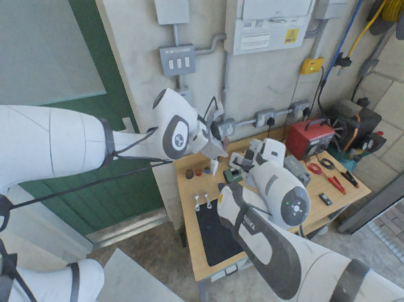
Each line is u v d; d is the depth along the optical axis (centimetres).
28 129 22.2
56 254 107.5
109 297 65.0
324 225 112.0
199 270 61.2
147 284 67.7
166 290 66.2
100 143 30.0
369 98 115.5
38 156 23.0
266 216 34.5
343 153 107.2
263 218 25.0
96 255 137.5
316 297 15.9
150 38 56.1
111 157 32.7
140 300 64.2
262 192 36.8
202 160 99.2
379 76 108.1
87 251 135.4
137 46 56.1
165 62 58.7
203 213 76.4
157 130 41.8
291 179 31.3
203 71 69.8
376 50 100.6
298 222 29.9
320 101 112.9
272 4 54.5
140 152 45.9
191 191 85.4
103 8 55.1
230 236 69.1
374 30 83.5
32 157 22.6
